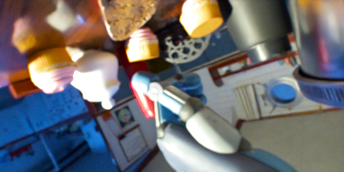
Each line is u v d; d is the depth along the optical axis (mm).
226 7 292
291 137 1754
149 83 138
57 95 2992
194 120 119
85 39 282
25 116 5078
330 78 159
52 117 3520
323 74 166
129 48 326
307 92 184
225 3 290
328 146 1478
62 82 265
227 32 2067
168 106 134
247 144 113
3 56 224
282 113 2068
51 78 256
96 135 3951
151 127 2981
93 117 1667
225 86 2387
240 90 2177
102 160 3650
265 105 2071
